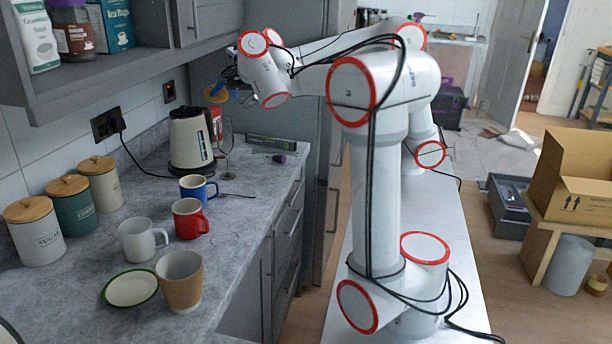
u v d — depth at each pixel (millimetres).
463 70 5003
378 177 676
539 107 5012
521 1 4168
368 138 608
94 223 1105
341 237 2600
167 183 1359
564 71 4722
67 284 921
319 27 1511
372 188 632
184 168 1385
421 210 1378
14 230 917
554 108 4920
